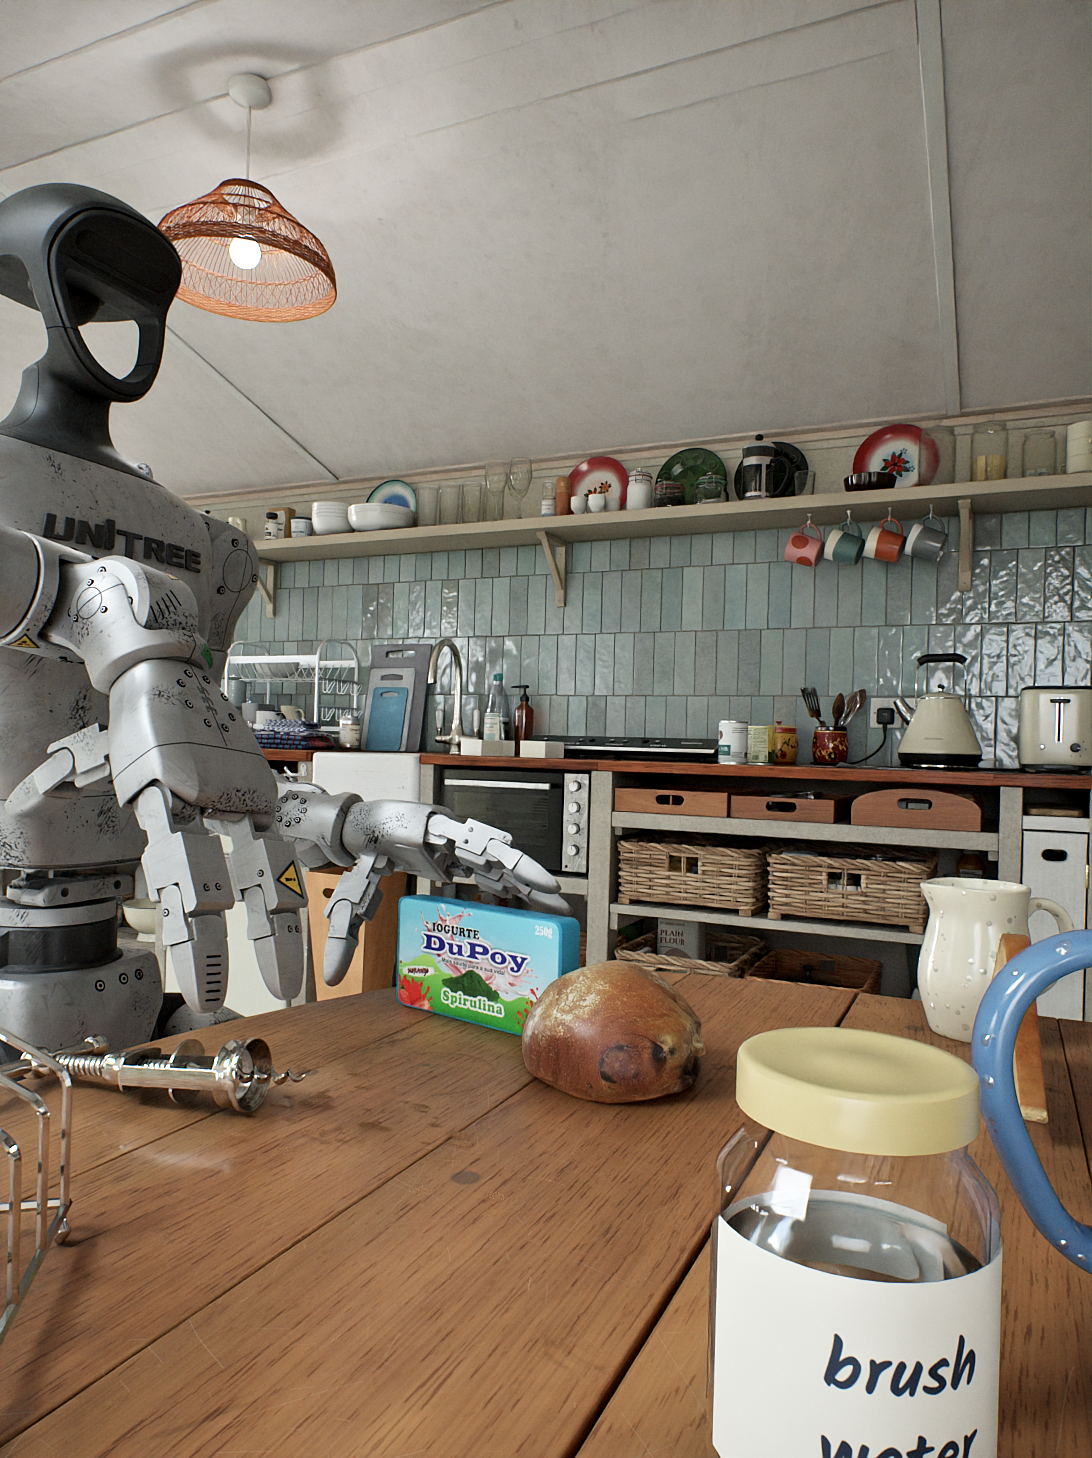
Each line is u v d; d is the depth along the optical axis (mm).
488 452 3267
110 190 2361
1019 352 2451
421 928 683
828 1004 722
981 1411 222
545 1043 525
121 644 480
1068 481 2422
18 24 1706
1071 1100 532
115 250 681
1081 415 2600
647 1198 402
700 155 2027
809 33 1738
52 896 667
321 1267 343
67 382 686
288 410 3193
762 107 1901
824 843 2696
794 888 2355
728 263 2303
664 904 2550
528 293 2499
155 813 441
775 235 2202
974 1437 220
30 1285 308
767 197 2105
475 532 3135
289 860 500
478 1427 264
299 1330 306
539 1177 419
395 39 1865
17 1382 278
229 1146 444
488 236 2329
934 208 2061
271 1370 286
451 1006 663
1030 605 2648
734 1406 233
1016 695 2660
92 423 708
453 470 3399
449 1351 297
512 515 3327
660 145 2017
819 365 2606
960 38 1718
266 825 509
